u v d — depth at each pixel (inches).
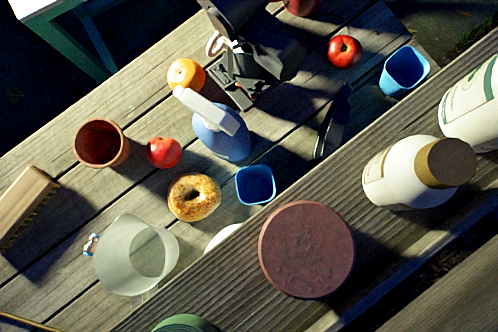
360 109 35.67
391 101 35.65
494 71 16.50
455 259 64.39
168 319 20.58
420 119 21.93
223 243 21.53
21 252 35.26
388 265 20.78
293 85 36.12
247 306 21.13
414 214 21.37
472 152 14.50
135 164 35.79
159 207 35.29
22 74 70.14
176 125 36.07
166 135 35.99
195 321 20.06
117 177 35.72
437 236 19.53
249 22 26.33
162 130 36.06
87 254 34.09
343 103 32.68
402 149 16.73
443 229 19.86
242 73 30.38
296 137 35.58
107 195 35.57
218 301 21.21
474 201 20.48
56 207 35.60
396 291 64.13
